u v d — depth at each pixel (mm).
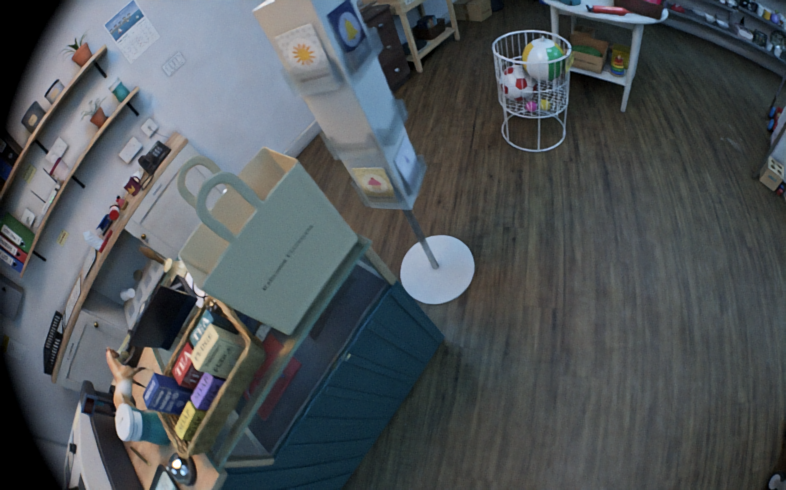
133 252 1441
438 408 1265
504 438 1141
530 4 3103
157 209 1301
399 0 1982
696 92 1849
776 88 1701
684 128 1697
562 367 1233
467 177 1857
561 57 1310
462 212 1740
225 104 1686
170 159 1268
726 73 1913
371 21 1927
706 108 1746
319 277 576
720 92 1803
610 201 1566
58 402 902
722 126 1632
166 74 1236
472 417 1216
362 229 1839
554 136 1880
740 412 858
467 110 2178
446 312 1481
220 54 1479
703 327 1120
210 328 469
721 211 1355
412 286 1568
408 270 1617
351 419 878
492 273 1526
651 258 1358
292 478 712
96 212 1136
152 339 542
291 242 487
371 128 726
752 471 679
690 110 1767
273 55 1808
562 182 1694
